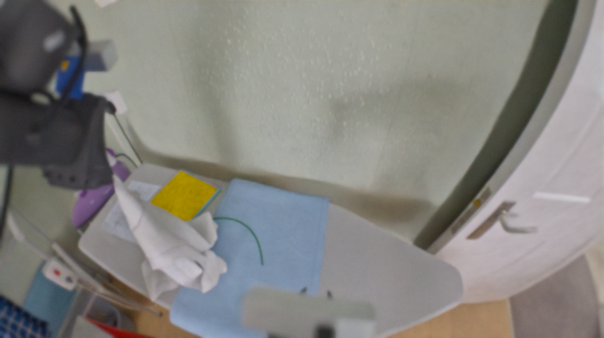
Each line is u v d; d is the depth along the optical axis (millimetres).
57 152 113
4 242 243
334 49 379
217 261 428
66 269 436
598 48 118
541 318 767
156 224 282
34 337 216
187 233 382
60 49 81
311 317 117
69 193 832
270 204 560
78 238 880
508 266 593
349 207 704
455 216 624
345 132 504
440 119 420
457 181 523
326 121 495
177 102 551
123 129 707
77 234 875
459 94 372
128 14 381
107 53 142
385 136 485
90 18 389
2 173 409
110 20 394
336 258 453
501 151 424
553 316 735
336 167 589
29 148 81
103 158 202
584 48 133
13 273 392
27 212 552
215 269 411
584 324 540
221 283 402
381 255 455
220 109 537
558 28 207
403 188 588
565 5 172
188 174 631
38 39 60
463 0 258
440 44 321
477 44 298
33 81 69
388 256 452
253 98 494
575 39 146
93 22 399
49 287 483
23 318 208
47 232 668
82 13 377
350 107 456
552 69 261
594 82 151
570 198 314
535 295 904
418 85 385
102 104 159
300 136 543
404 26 320
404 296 382
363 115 462
